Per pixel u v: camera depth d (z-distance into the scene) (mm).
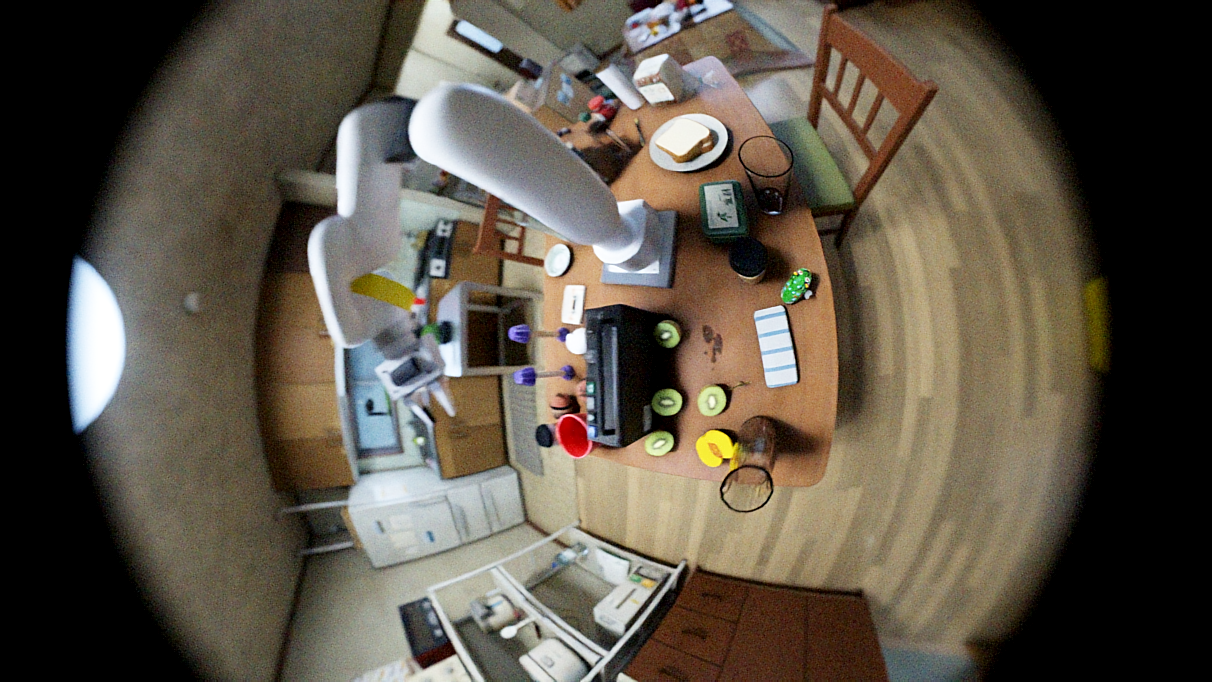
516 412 2110
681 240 464
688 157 401
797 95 520
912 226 316
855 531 423
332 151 954
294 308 839
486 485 1798
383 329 232
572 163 185
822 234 559
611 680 403
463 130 110
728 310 405
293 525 550
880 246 455
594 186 216
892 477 369
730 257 306
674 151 405
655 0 653
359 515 877
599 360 380
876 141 322
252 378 522
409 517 1188
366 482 1242
